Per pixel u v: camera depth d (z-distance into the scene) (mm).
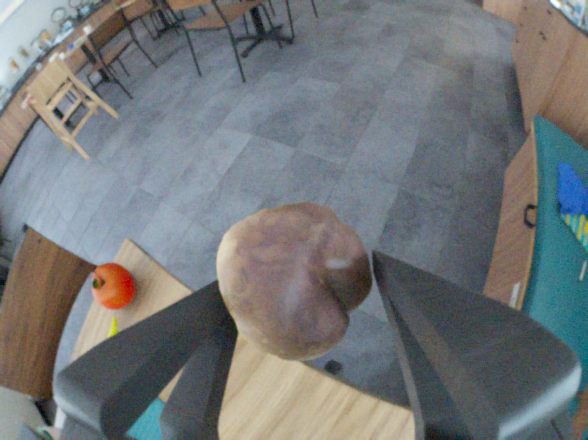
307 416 214
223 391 70
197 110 1596
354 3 2030
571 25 318
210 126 1495
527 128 971
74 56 3026
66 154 1888
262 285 73
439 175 1103
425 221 1031
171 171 1404
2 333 250
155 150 1517
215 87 1674
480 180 1052
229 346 80
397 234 1033
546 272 433
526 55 965
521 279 544
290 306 73
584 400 224
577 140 714
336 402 216
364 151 1224
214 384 67
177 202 1301
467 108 1240
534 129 641
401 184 1121
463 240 963
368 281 91
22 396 742
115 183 1484
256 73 1653
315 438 201
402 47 1564
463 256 937
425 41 1579
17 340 289
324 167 1225
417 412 51
